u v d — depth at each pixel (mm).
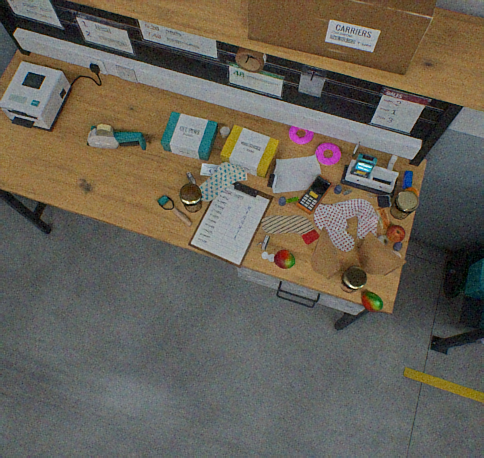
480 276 2082
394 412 2496
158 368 2580
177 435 2469
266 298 2701
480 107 1191
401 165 1974
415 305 2680
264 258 1826
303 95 1804
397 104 1675
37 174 1975
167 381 2558
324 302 2017
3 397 2539
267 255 1834
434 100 1597
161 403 2521
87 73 2139
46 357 2605
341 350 2603
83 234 2838
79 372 2577
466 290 2183
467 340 2246
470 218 2352
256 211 1906
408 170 1966
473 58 1232
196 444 2454
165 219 1904
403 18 1051
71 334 2645
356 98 1719
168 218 1906
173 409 2511
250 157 1908
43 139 2030
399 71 1205
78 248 2810
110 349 2616
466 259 2388
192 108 2074
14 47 2264
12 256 2797
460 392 2524
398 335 2627
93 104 2085
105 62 1988
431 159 1997
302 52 1243
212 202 1921
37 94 1946
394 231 1810
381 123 1805
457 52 1239
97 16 1770
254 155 1911
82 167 1984
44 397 2537
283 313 2672
